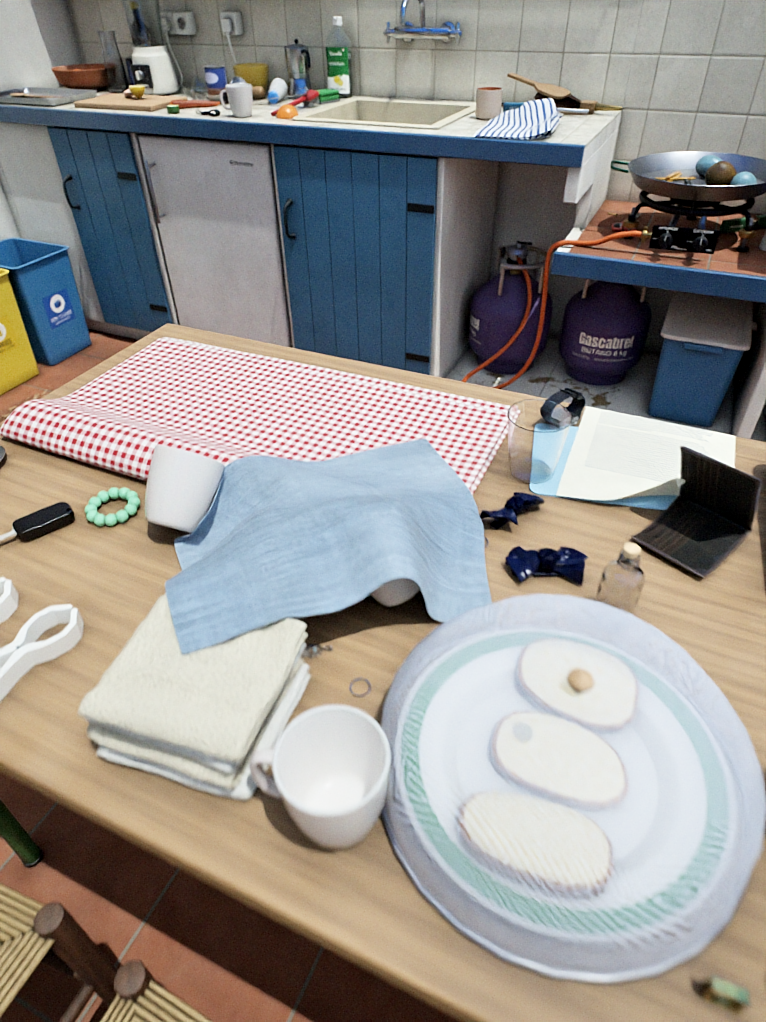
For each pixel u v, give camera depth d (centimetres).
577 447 91.3
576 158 174.2
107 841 123.2
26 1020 102.2
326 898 47.5
